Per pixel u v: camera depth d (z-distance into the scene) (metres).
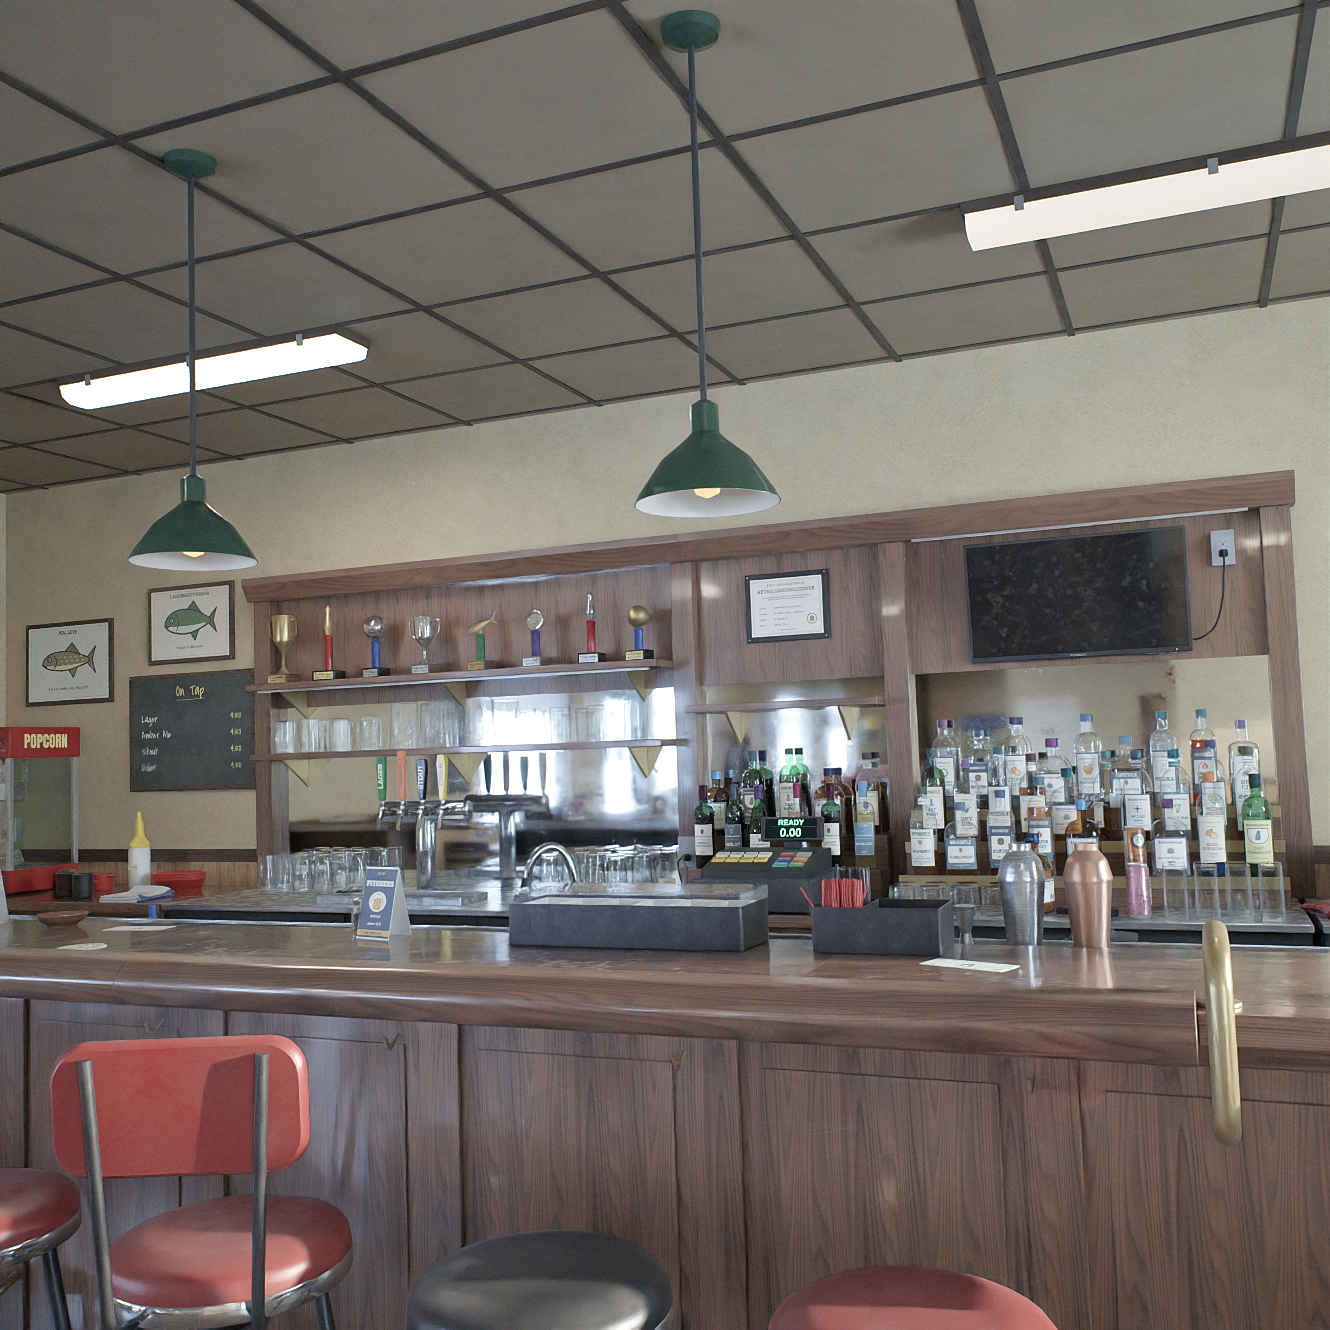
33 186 3.052
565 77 2.643
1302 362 4.164
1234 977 1.982
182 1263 1.799
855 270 3.773
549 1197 2.425
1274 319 4.202
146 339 4.166
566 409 5.185
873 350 4.546
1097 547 4.241
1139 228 3.533
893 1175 2.178
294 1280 1.818
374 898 2.768
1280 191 3.122
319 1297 1.968
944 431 4.603
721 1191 2.288
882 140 2.966
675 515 2.532
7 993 2.531
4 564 6.377
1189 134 2.988
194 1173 1.744
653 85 2.686
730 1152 2.285
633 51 2.553
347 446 5.615
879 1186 2.186
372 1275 2.567
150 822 5.939
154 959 2.432
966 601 4.423
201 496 2.880
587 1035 2.418
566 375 4.720
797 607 4.744
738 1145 2.280
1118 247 3.665
